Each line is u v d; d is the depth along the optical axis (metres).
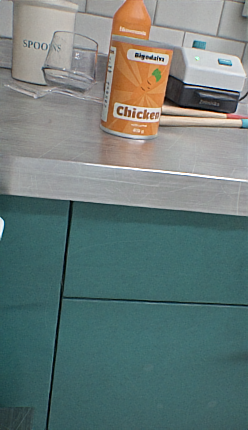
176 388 0.582
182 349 0.549
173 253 0.477
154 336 0.532
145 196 0.397
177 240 0.470
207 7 0.892
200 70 0.731
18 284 0.467
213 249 0.482
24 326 0.495
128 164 0.390
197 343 0.548
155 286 0.495
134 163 0.396
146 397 0.582
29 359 0.520
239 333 0.550
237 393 0.606
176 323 0.527
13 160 0.363
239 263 0.497
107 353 0.534
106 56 0.899
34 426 0.577
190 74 0.732
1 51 0.865
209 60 0.751
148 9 0.877
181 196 0.402
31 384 0.540
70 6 0.709
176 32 0.906
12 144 0.389
